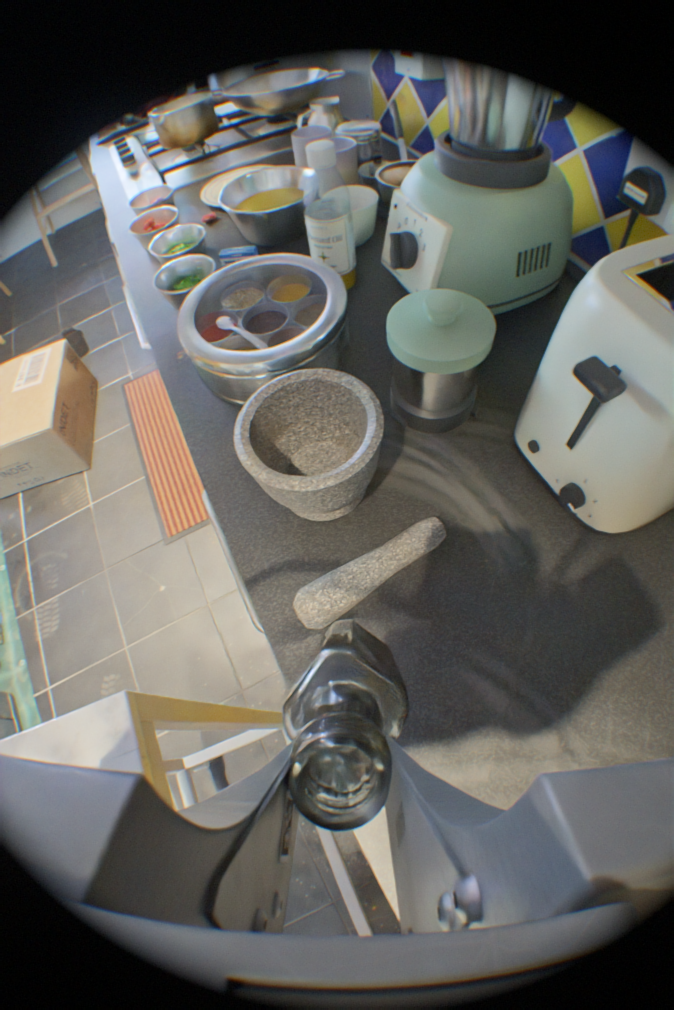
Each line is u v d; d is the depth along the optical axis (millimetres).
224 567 1387
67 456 1507
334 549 396
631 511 331
